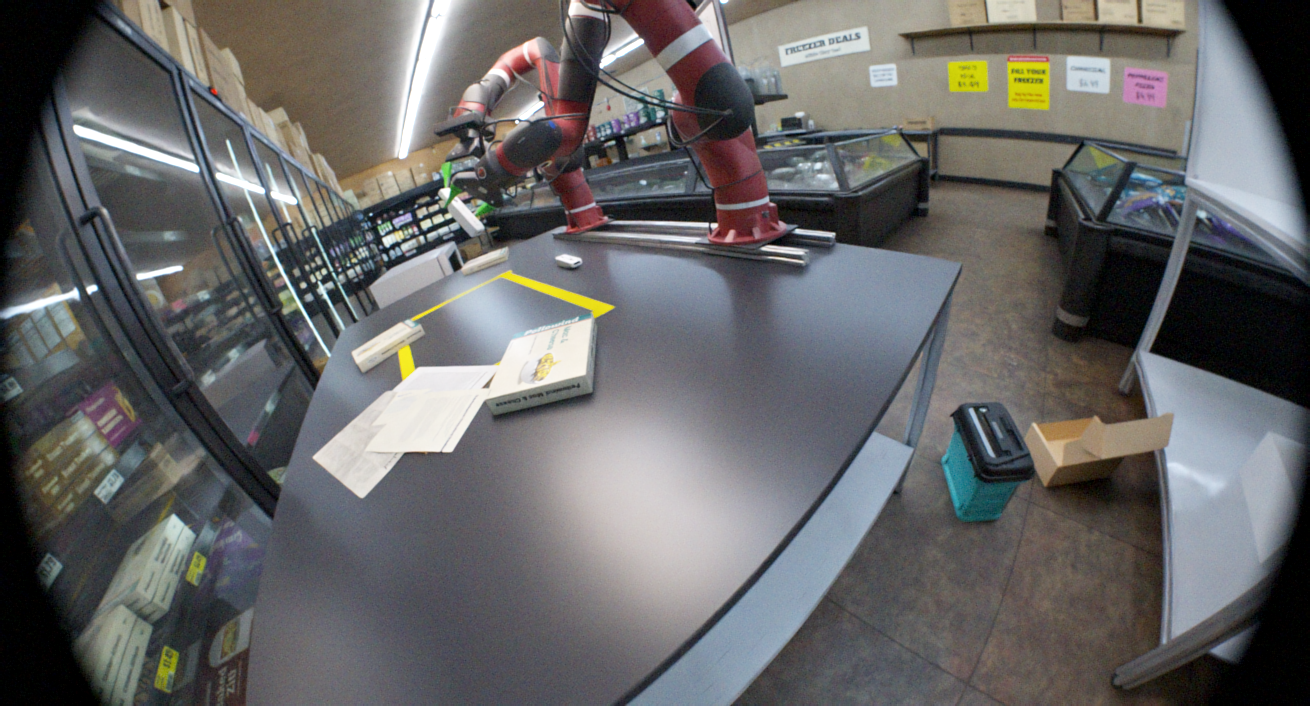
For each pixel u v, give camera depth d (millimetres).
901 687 543
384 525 369
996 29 2714
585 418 480
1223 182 351
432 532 352
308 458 533
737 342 555
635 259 1053
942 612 647
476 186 723
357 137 5288
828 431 365
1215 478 334
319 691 186
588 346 580
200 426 397
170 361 365
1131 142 2102
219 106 771
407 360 823
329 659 216
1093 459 592
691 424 426
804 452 350
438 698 196
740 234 858
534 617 257
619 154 4829
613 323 712
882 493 779
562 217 4945
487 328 862
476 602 274
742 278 761
